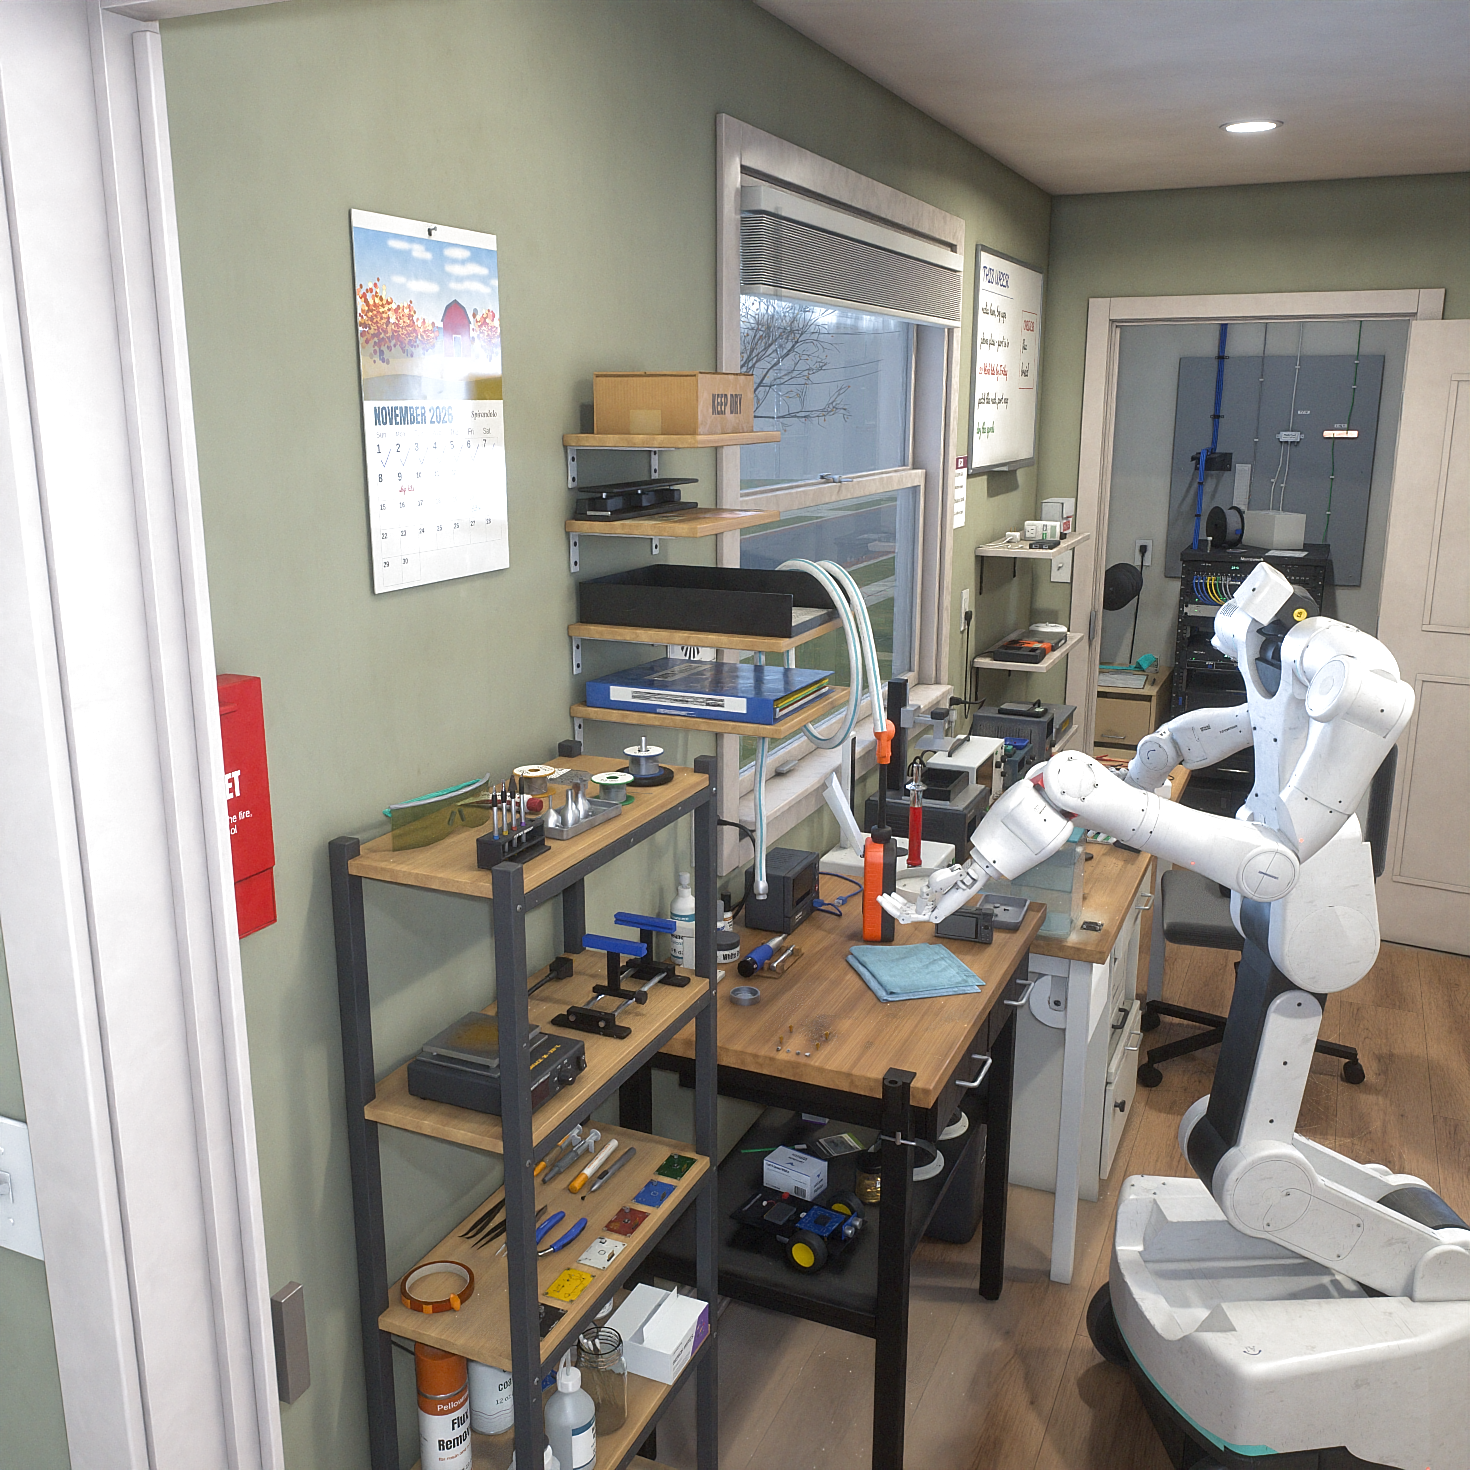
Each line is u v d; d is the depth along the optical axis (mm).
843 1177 2462
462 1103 1586
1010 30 2556
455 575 1728
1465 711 4379
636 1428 1877
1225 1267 2418
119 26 884
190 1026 1033
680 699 1958
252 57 1349
